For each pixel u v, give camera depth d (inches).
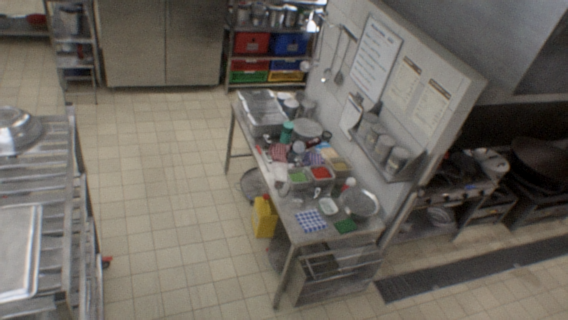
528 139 174.93
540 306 138.28
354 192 109.26
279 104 132.94
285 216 103.22
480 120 162.92
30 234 58.45
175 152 164.59
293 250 99.69
